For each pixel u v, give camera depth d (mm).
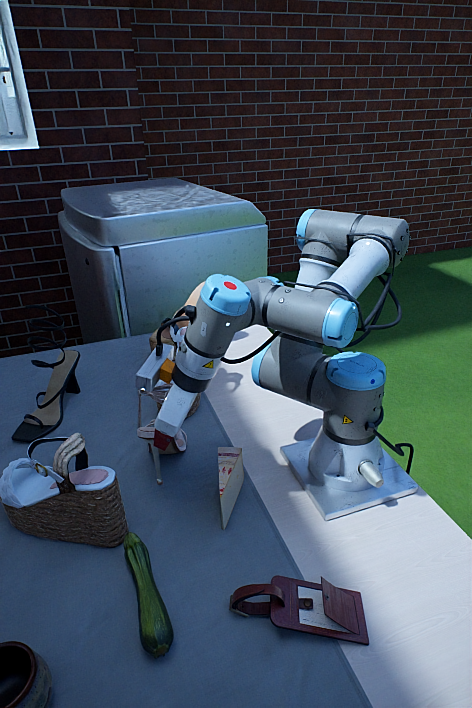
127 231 1486
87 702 509
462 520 1584
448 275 3765
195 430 929
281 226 3745
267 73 3198
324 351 2674
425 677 524
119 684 525
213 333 591
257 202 3589
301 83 3300
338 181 3729
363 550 674
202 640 565
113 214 1485
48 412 974
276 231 3750
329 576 639
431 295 3393
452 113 3784
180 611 598
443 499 1669
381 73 3451
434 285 3572
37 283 2374
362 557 664
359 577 636
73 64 2012
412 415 2115
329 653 549
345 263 665
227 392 1051
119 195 1797
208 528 714
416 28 3386
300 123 3424
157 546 687
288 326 616
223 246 1655
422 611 592
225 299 562
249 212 1663
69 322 2520
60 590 628
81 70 2030
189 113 3153
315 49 3228
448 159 3965
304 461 822
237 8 2968
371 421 718
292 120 3395
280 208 3673
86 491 631
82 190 1926
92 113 2116
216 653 552
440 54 3531
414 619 583
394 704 502
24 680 523
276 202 3639
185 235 1589
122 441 904
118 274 1534
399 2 3268
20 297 2378
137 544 649
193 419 962
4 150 2071
